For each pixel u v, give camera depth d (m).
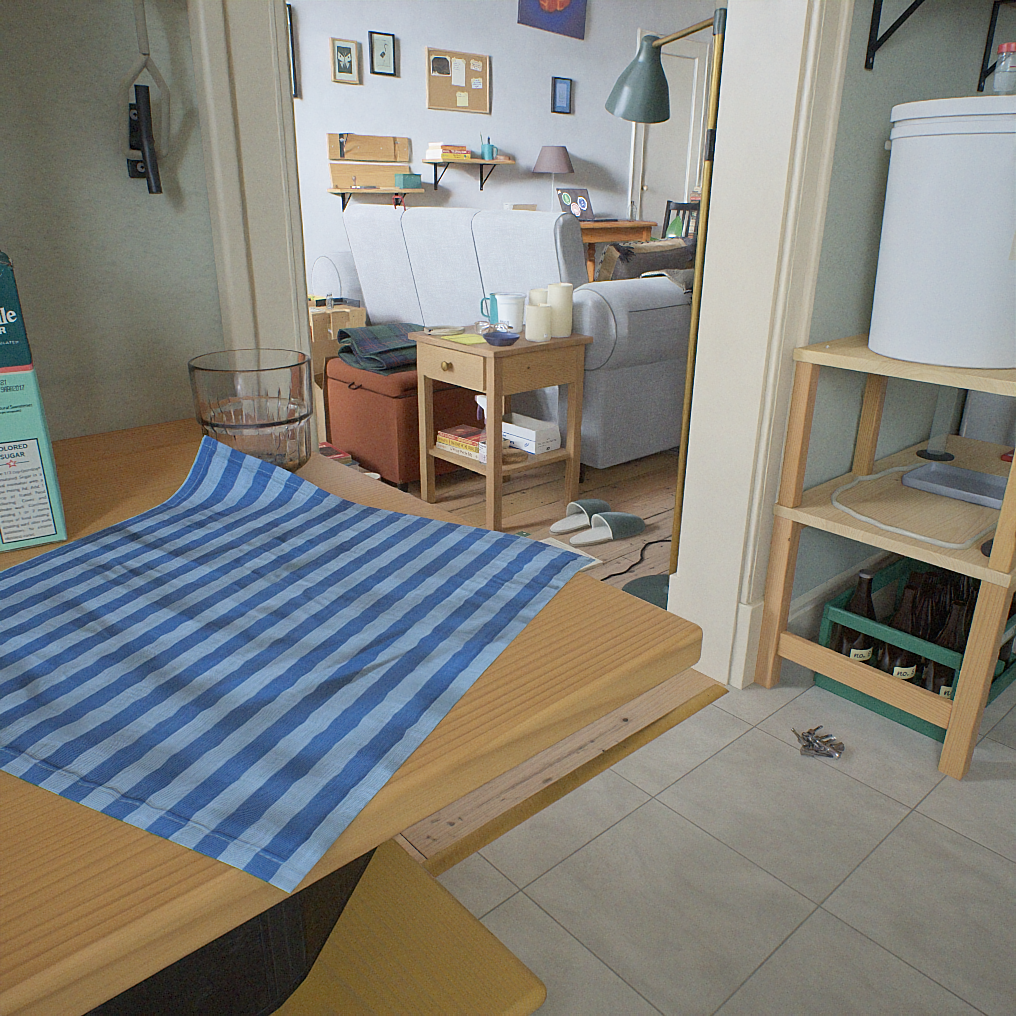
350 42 4.743
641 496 2.813
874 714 1.653
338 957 0.596
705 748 1.548
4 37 0.650
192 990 0.500
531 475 3.008
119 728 0.353
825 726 1.615
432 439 2.660
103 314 0.752
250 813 0.306
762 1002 1.065
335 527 0.562
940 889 1.240
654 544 2.435
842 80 1.377
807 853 1.305
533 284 2.858
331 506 0.597
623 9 6.046
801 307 1.506
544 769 1.488
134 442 0.746
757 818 1.376
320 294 3.796
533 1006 0.569
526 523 2.578
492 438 2.388
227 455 0.601
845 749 1.549
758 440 1.562
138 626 0.434
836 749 1.534
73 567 0.499
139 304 0.770
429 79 5.151
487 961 0.594
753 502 1.603
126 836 0.296
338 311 3.342
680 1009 1.055
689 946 1.142
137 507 0.597
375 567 0.504
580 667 0.404
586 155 6.191
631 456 2.868
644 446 2.901
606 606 0.463
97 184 0.720
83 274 0.732
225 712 0.364
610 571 2.260
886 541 1.463
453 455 2.601
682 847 1.314
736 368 1.551
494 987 0.575
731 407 1.579
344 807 0.310
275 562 0.509
